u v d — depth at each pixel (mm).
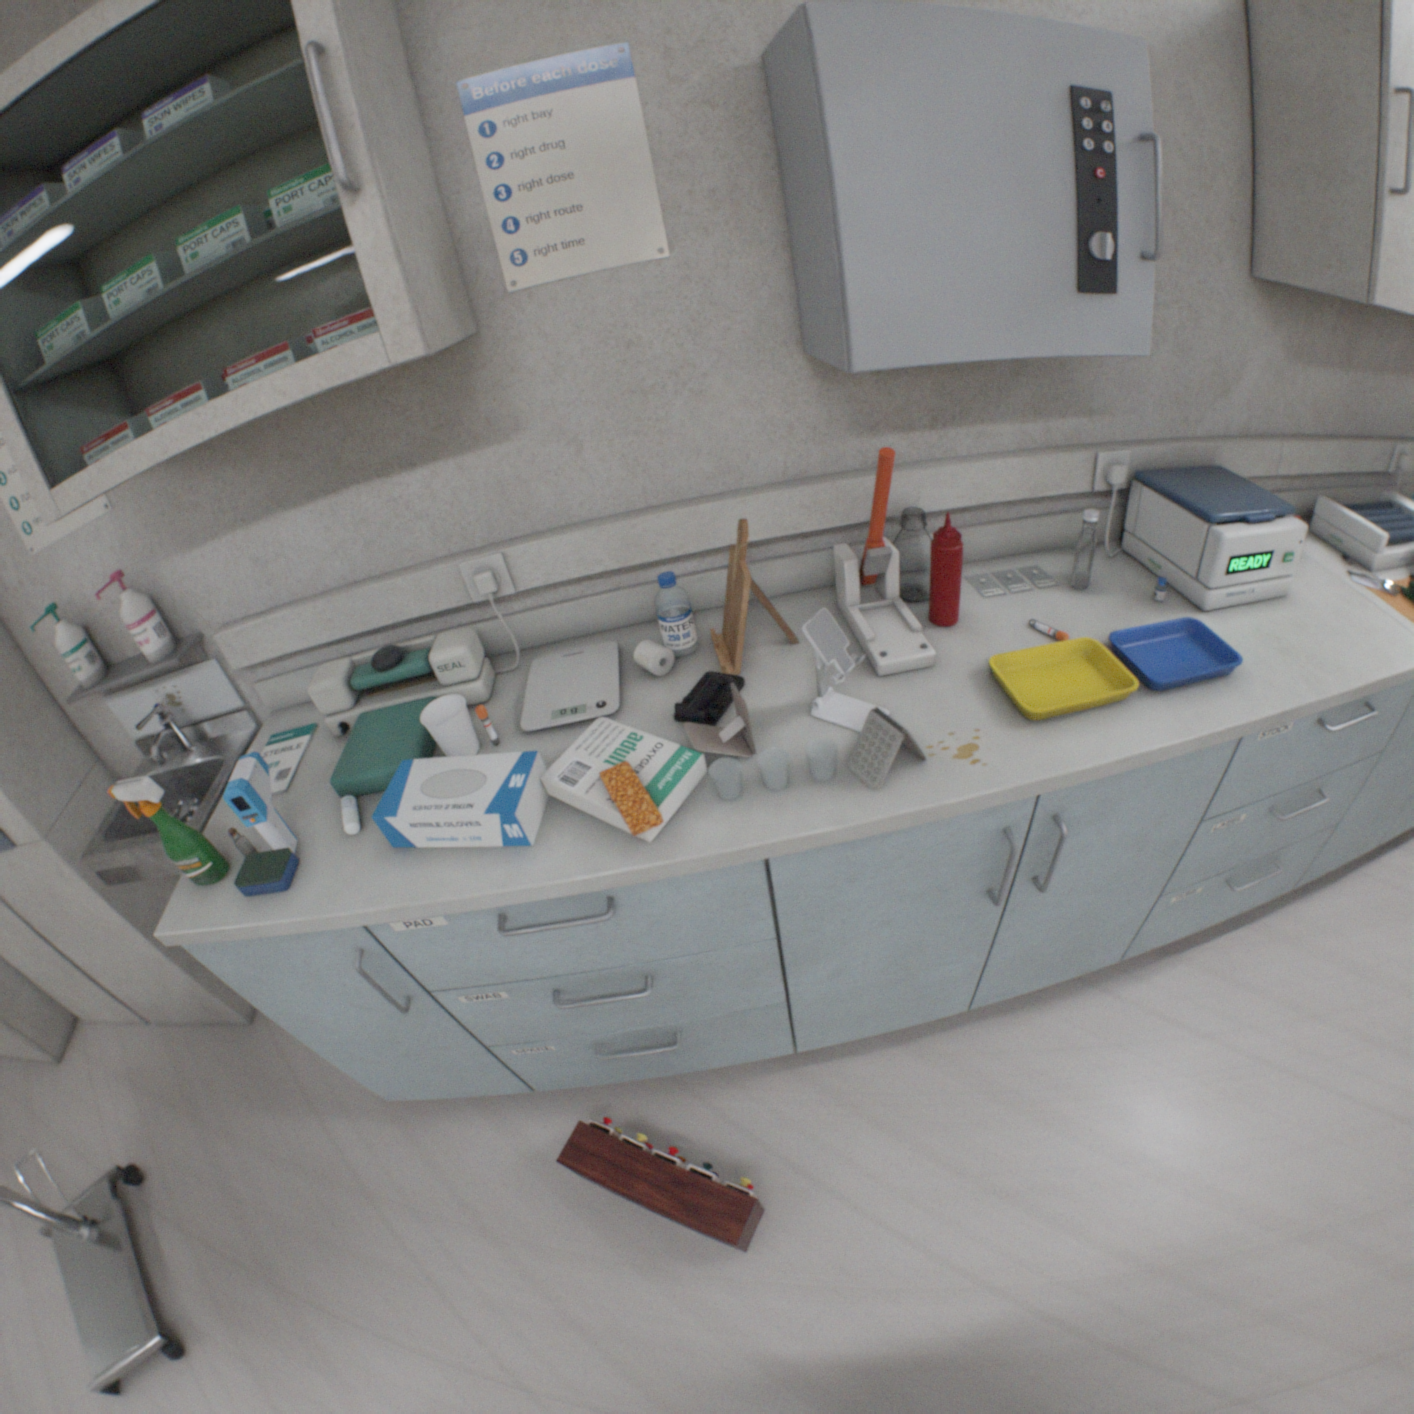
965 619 1106
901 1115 1259
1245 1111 1034
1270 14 478
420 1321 994
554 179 768
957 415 1080
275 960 907
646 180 787
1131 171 594
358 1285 1052
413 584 1117
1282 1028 1142
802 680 1044
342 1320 980
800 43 529
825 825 808
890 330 743
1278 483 1206
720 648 1141
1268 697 821
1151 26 584
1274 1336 641
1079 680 928
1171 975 1344
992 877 967
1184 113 689
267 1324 947
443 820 840
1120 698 869
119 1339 769
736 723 924
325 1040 1100
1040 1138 1145
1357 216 575
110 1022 1635
